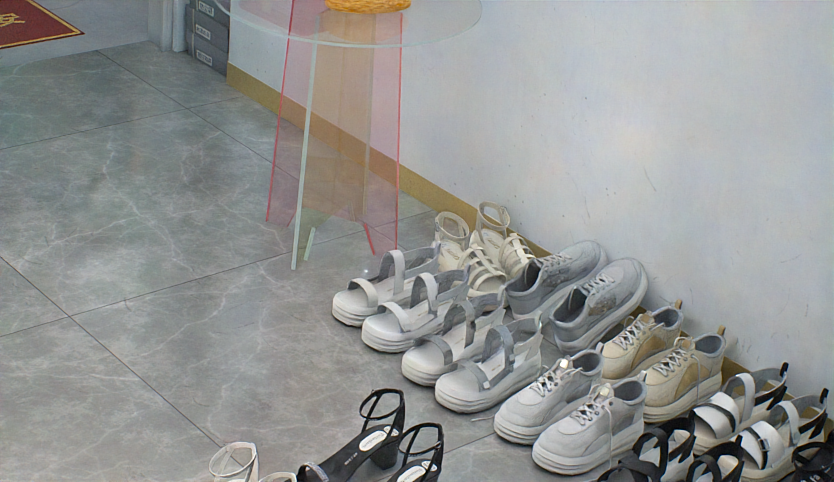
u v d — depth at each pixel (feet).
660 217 11.372
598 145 11.669
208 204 12.996
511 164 12.431
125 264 12.026
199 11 15.388
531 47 11.958
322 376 10.931
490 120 12.496
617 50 11.308
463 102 12.688
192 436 10.192
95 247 12.212
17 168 13.254
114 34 16.017
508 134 12.376
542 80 11.952
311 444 10.231
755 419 10.628
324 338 11.361
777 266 10.673
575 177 11.929
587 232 11.970
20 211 12.608
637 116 11.311
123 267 11.985
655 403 10.697
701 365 10.882
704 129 10.873
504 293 11.821
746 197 10.736
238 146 14.002
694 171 11.030
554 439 10.126
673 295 11.455
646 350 11.137
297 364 11.034
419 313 11.465
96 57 15.465
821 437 10.472
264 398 10.637
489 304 11.338
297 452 10.142
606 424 10.240
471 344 11.120
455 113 12.792
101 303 11.507
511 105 12.273
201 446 10.107
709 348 11.143
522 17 11.955
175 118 14.397
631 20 11.142
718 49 10.620
